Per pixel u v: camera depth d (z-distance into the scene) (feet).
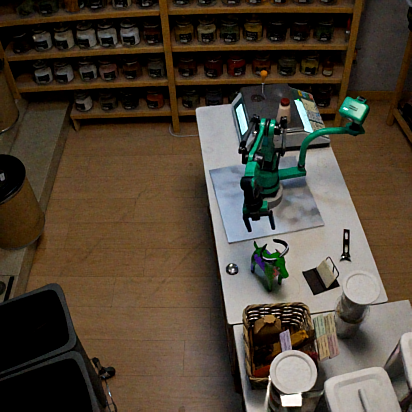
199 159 10.972
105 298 8.859
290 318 5.364
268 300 5.685
